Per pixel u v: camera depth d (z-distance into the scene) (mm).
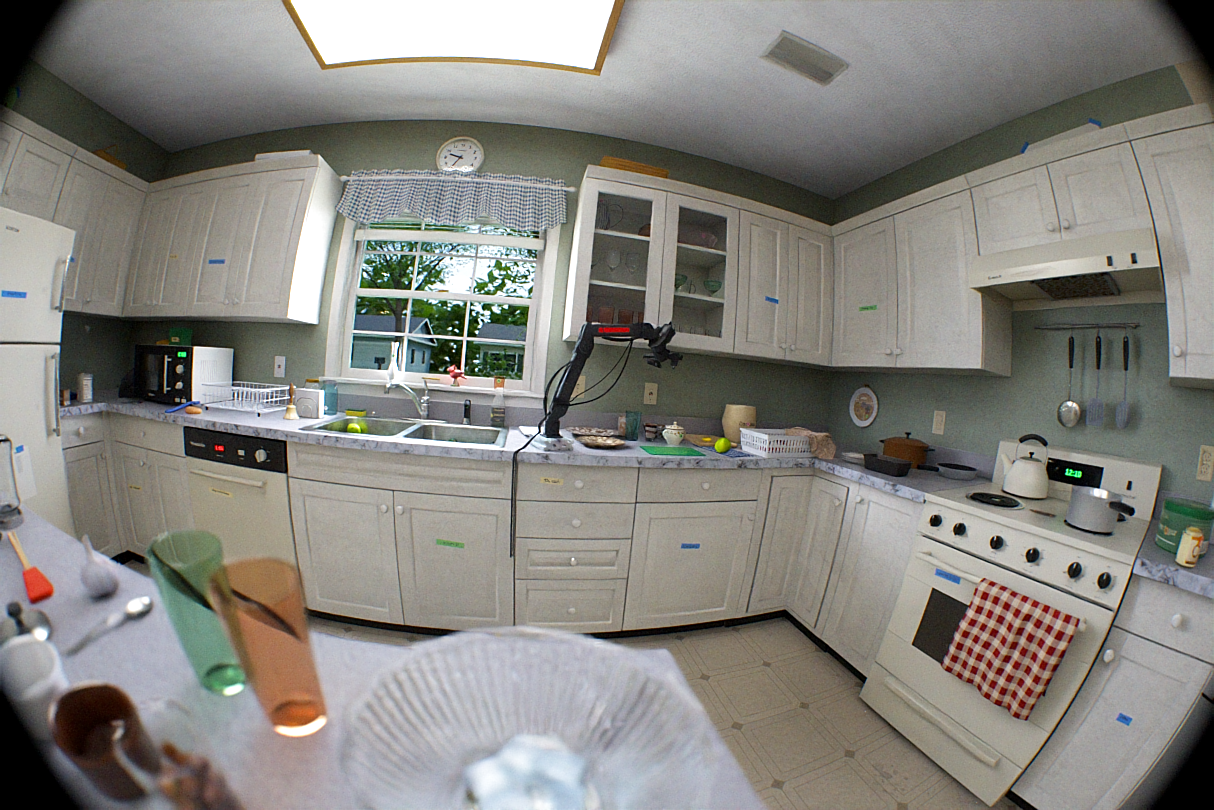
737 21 1042
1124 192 447
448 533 1402
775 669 1410
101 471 875
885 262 1640
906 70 1019
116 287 1048
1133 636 273
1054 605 527
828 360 2047
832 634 1410
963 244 1187
